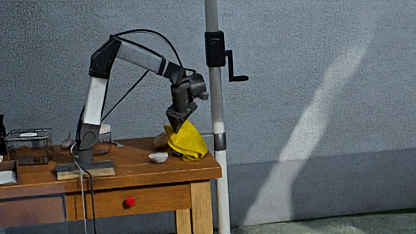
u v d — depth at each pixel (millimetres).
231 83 6021
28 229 5919
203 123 6031
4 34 5695
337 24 6092
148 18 5846
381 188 6343
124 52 3731
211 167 3782
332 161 6239
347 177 6280
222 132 4305
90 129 3743
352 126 6235
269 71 6057
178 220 4358
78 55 5802
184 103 3858
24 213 3694
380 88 6227
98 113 3749
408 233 5917
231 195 6142
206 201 3828
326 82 6146
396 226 6057
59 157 4048
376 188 6335
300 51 6075
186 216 4362
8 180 3665
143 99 5928
